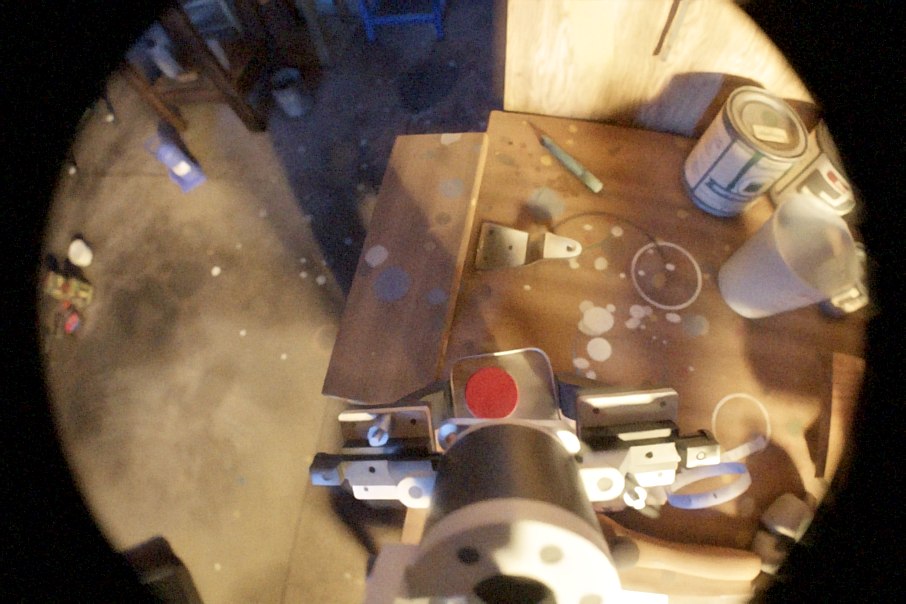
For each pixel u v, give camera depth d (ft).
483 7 5.978
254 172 5.304
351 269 4.664
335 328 4.449
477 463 0.360
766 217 1.456
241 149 5.479
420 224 1.365
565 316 1.413
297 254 4.804
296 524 3.819
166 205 5.319
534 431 0.416
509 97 1.670
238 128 5.632
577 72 1.460
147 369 4.526
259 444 4.115
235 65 4.908
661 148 1.599
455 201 1.357
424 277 1.288
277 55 5.367
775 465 1.173
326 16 6.320
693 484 1.193
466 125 5.178
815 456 1.157
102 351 4.680
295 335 4.470
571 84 1.525
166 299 4.810
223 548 3.789
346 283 4.613
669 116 1.551
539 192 1.583
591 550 0.266
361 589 3.570
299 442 4.084
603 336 1.377
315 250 4.796
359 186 5.029
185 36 3.758
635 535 1.101
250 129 5.477
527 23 1.298
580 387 0.644
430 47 5.754
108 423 4.351
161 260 5.016
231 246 4.950
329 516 3.820
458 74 5.502
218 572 3.708
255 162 5.362
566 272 1.465
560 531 0.266
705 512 1.160
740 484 0.948
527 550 0.272
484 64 5.524
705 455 0.446
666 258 1.444
